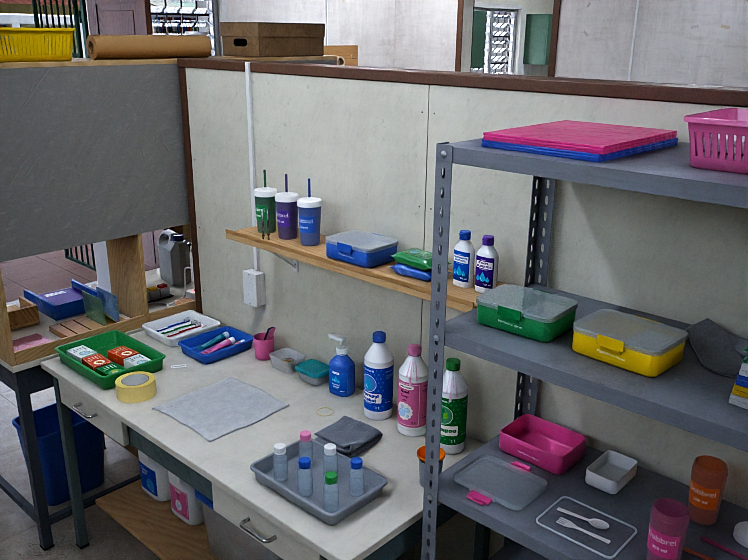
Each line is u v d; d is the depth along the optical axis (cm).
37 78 228.3
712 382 128.6
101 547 270.9
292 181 233.5
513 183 178.6
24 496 299.7
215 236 269.6
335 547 160.3
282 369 243.9
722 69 520.6
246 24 288.7
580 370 132.6
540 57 865.4
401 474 187.0
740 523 148.1
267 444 199.8
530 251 174.2
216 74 247.1
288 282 246.8
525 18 865.4
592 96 160.0
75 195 245.8
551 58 605.0
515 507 155.0
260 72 231.4
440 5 667.2
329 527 166.7
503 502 156.6
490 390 198.5
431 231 199.5
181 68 259.4
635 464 164.5
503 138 133.9
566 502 156.9
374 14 684.4
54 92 233.1
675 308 158.4
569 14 587.2
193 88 257.7
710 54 523.7
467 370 202.3
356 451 195.0
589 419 179.5
